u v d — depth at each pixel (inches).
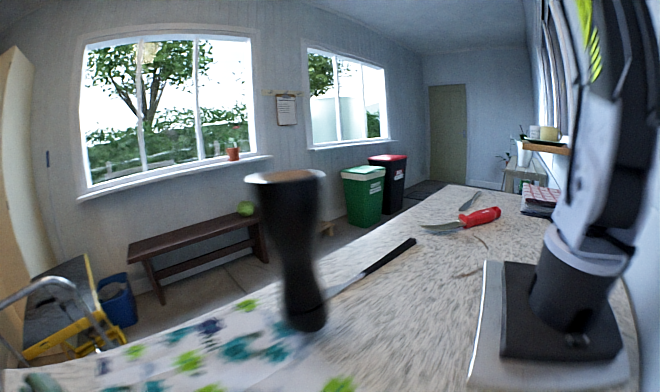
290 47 81.44
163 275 54.61
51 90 24.41
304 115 92.16
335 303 9.33
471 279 9.67
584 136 3.87
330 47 94.97
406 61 144.78
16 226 13.93
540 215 14.85
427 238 14.46
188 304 53.26
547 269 5.20
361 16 98.71
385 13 94.23
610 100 2.09
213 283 64.14
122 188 45.82
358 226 102.87
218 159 70.81
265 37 72.91
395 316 8.23
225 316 8.38
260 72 74.68
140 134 52.20
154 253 48.07
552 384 2.92
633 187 2.27
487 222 15.50
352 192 99.43
